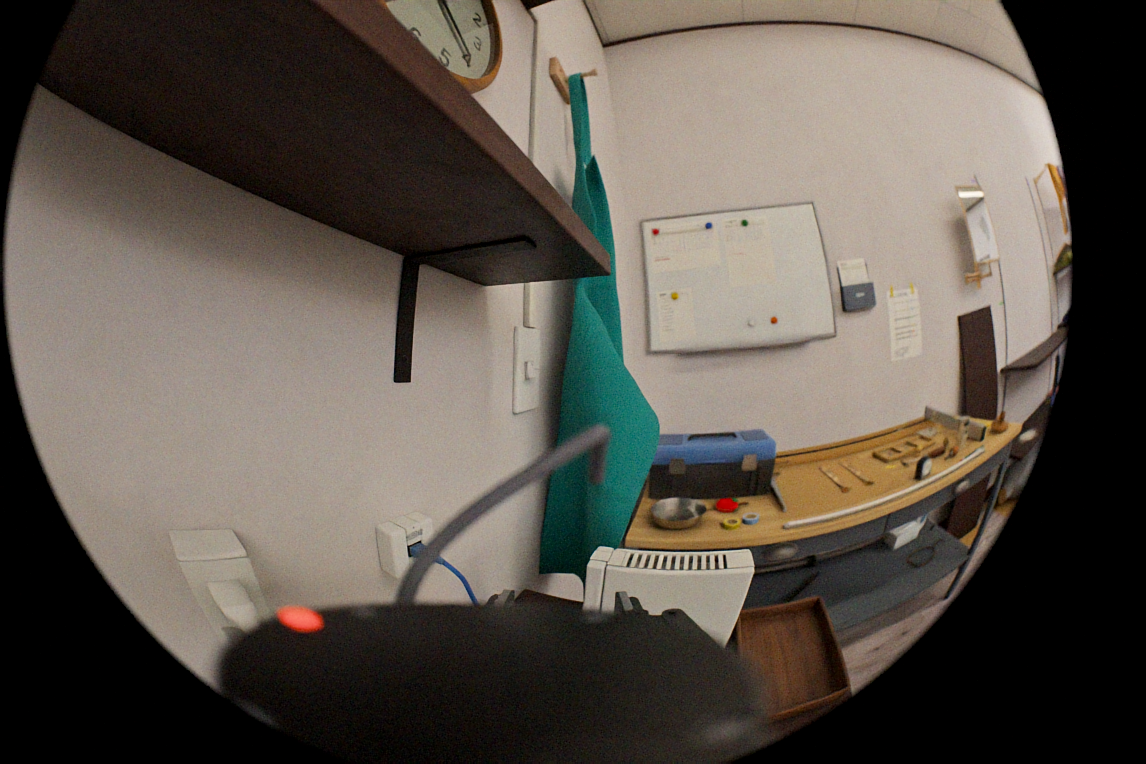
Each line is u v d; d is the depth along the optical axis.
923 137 0.794
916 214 0.811
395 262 0.266
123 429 0.051
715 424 1.086
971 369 0.450
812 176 1.119
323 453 0.173
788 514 0.512
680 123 1.465
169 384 0.089
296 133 0.106
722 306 1.188
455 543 0.265
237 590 0.053
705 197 1.333
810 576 0.528
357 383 0.214
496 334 0.401
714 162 1.348
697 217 1.318
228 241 0.136
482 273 0.326
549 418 0.516
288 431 0.154
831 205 1.056
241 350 0.137
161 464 0.067
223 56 0.058
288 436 0.153
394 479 0.224
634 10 1.515
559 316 0.599
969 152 0.574
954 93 0.603
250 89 0.076
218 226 0.130
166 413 0.082
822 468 0.693
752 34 1.381
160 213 0.093
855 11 0.937
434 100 0.102
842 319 0.945
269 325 0.158
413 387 0.266
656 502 0.717
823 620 0.095
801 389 0.964
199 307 0.115
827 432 0.855
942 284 0.682
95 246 0.052
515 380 0.421
